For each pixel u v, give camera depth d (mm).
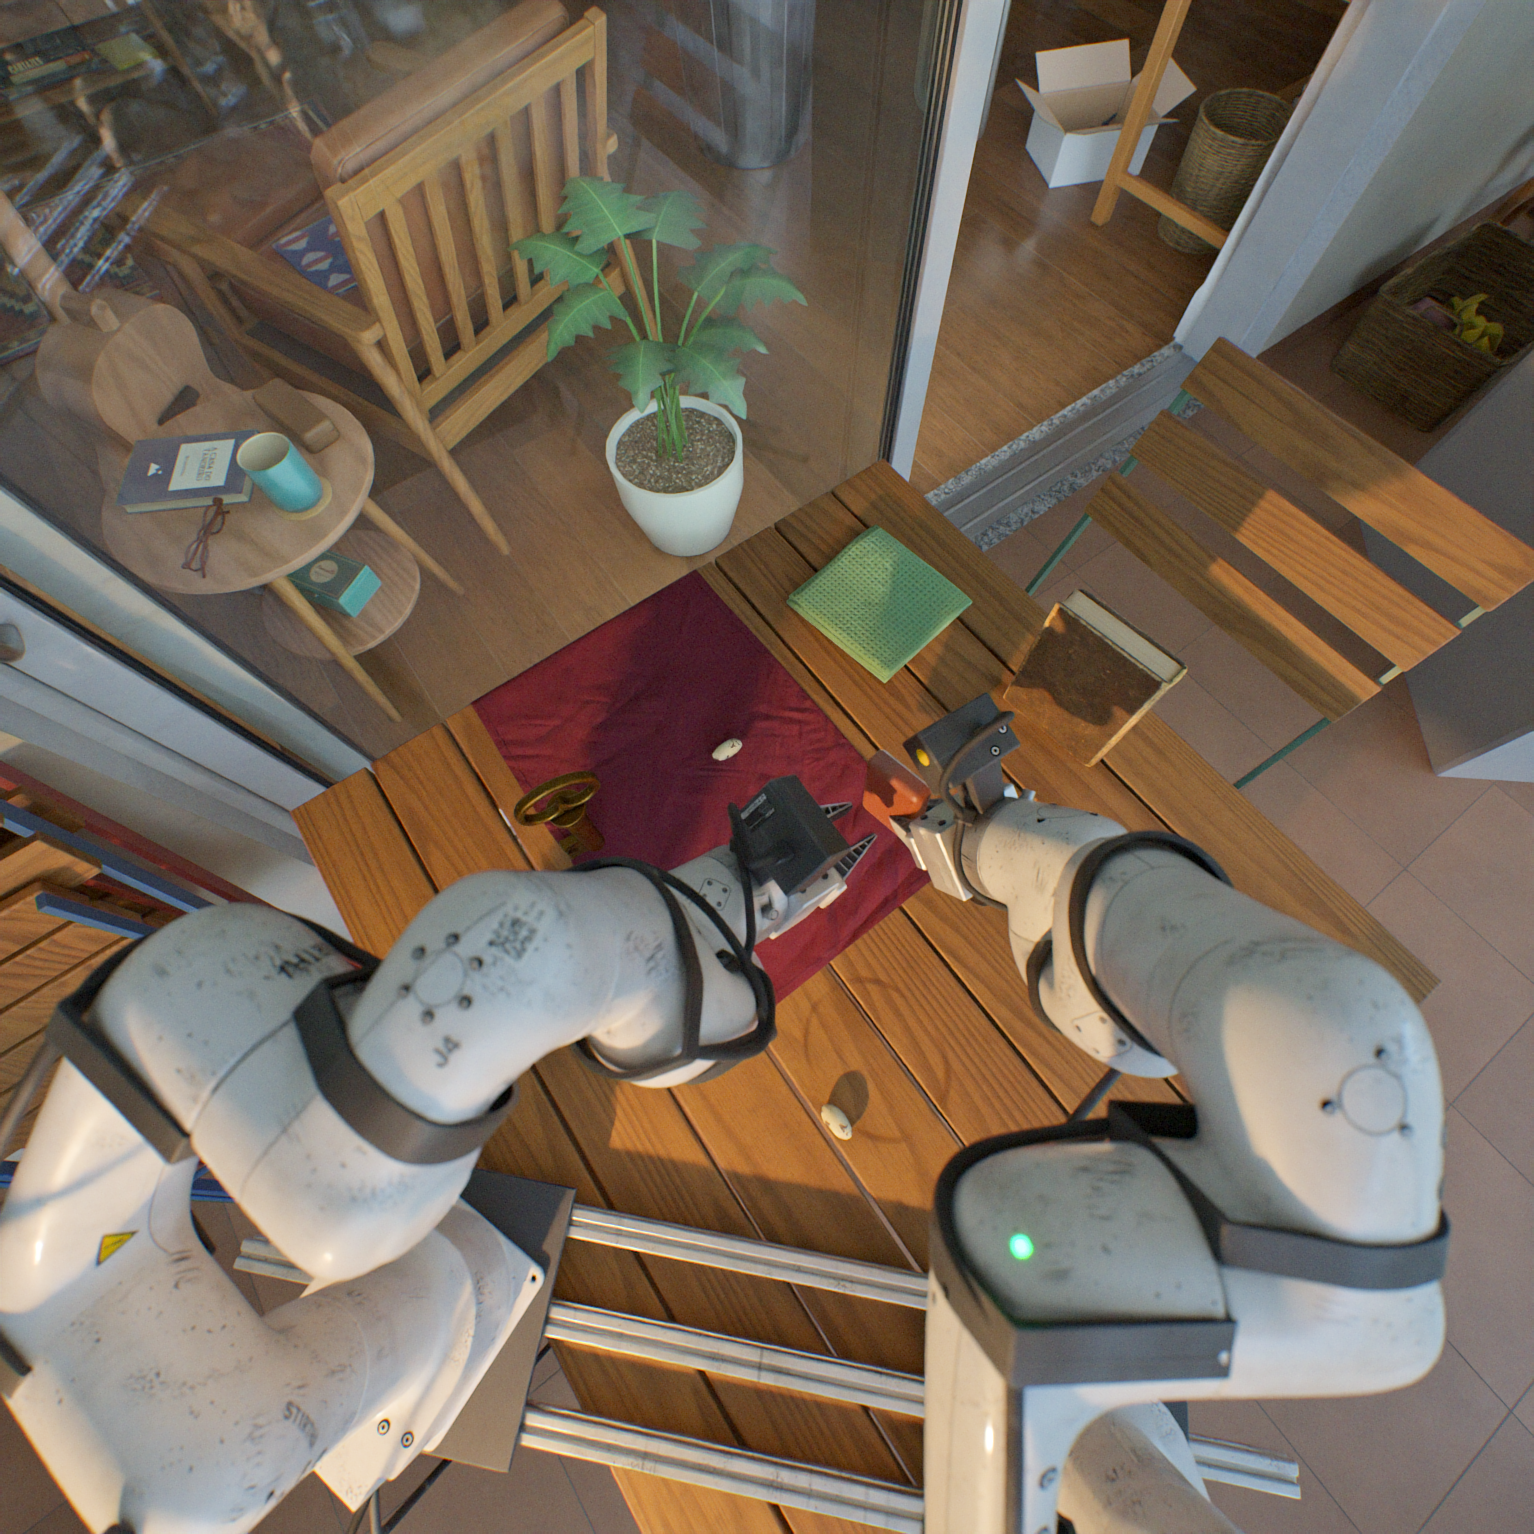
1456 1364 1146
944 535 892
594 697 809
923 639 823
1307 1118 243
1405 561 1654
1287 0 2814
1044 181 2383
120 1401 323
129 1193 344
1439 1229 248
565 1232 586
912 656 819
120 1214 346
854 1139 632
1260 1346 244
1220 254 1858
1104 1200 266
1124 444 1923
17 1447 1136
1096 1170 277
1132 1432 445
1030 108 2552
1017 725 787
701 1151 631
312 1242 259
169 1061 279
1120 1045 377
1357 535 1791
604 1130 638
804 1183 620
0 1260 327
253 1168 265
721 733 789
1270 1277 248
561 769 775
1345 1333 244
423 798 766
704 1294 590
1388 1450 1106
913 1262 1212
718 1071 446
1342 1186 240
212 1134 272
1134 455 960
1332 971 253
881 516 905
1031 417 1967
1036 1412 247
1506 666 1394
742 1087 650
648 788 765
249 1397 340
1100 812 747
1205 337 1983
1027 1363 238
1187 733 1587
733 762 775
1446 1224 250
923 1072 652
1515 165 2038
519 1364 552
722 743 784
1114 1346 240
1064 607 636
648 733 791
